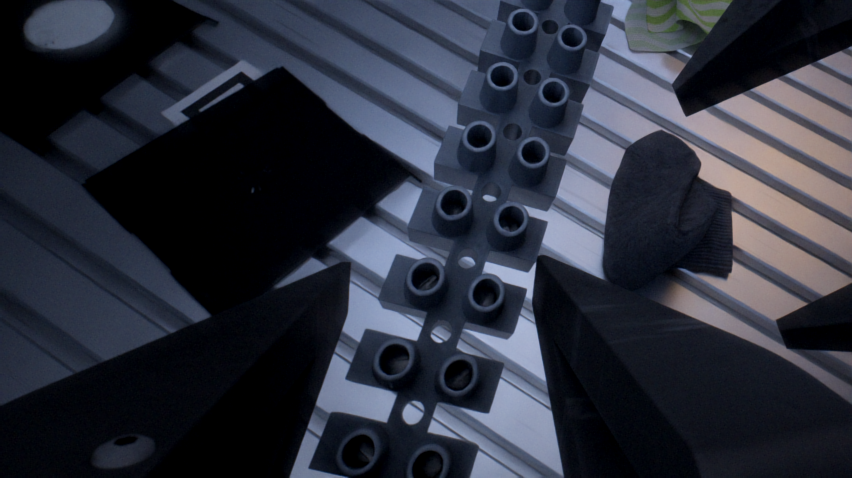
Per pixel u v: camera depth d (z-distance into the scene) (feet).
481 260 0.420
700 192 1.565
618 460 0.337
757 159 1.797
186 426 0.220
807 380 0.269
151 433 0.215
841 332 0.347
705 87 0.461
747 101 1.921
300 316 0.320
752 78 0.479
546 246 1.516
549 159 0.459
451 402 0.383
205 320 0.304
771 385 0.264
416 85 1.714
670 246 1.382
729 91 0.477
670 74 1.923
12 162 1.382
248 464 0.305
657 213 1.453
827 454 0.226
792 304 1.553
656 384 0.264
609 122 1.770
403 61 1.772
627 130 1.766
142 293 1.304
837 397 0.255
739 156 1.790
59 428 0.213
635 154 1.694
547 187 0.451
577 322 0.345
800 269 1.615
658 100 1.853
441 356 0.392
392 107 1.692
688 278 1.557
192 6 1.720
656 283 1.514
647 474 0.252
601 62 1.896
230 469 0.302
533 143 0.432
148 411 0.227
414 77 1.728
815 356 1.516
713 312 1.500
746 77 0.475
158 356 0.266
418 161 1.580
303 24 1.759
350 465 0.345
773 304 1.543
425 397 0.381
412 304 0.396
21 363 1.172
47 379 1.165
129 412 0.225
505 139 0.457
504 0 0.502
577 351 0.343
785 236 1.700
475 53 1.823
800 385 0.264
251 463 0.306
